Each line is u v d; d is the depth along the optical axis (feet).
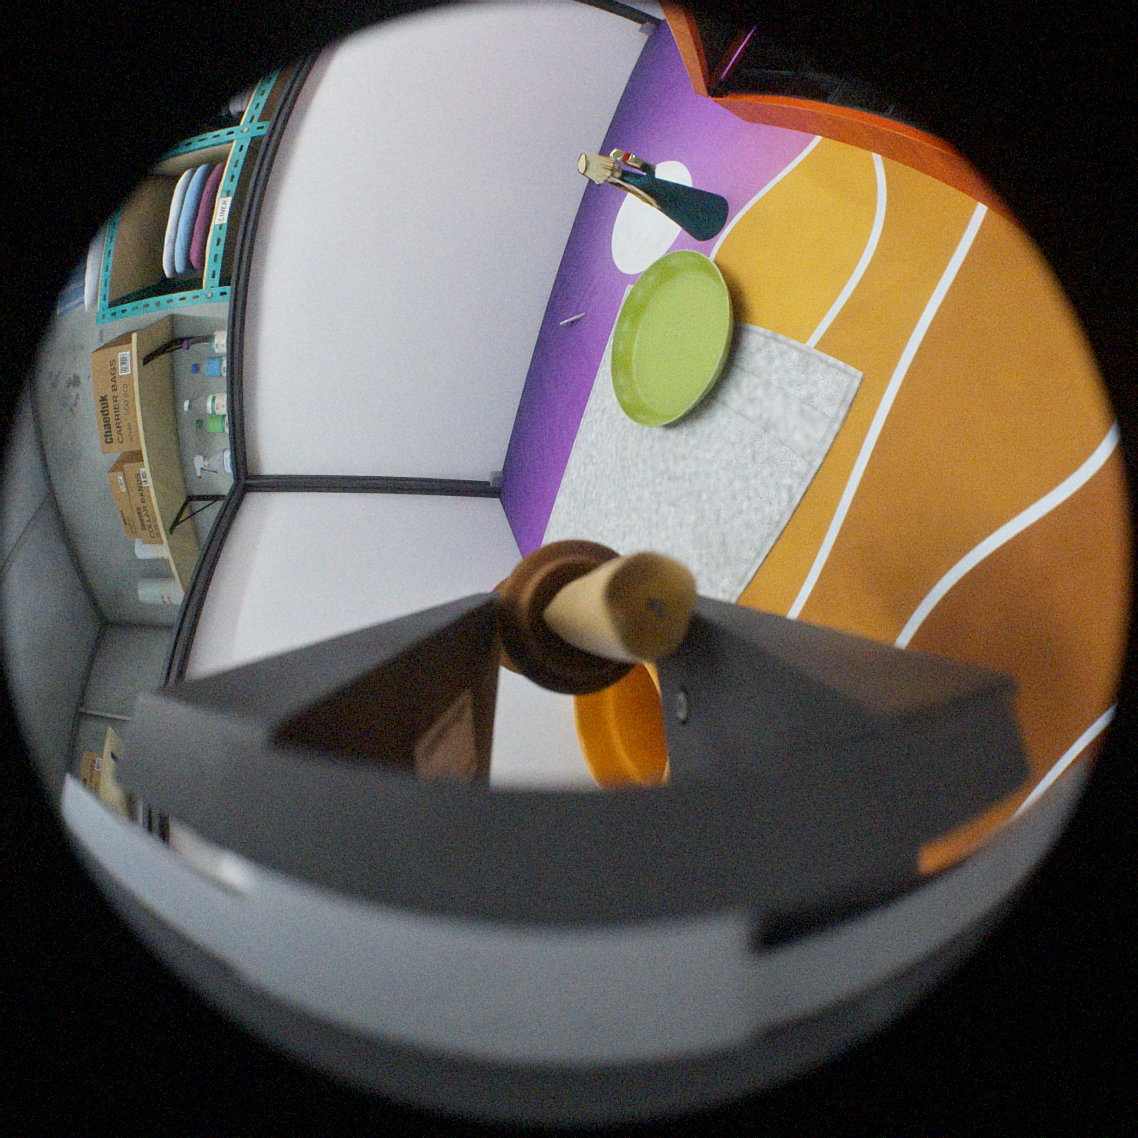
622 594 0.190
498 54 1.122
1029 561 0.444
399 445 2.888
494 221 2.041
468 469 3.222
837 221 0.719
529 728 1.914
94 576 3.553
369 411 2.635
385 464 2.944
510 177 1.850
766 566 1.110
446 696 0.209
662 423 1.351
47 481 2.302
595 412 1.956
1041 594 0.415
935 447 0.639
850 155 0.575
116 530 3.439
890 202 0.546
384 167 1.555
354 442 2.740
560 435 2.343
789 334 0.969
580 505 2.098
